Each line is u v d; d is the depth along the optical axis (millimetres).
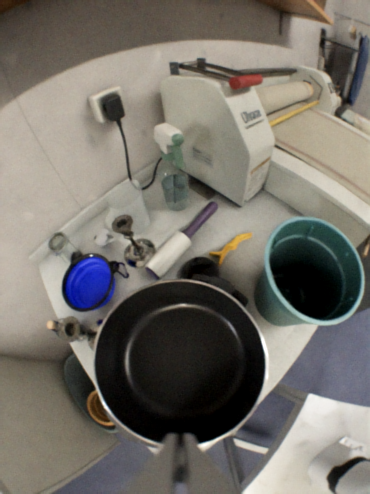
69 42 189
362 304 798
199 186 534
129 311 293
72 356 754
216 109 320
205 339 311
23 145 267
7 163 259
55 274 419
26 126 248
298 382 801
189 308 343
